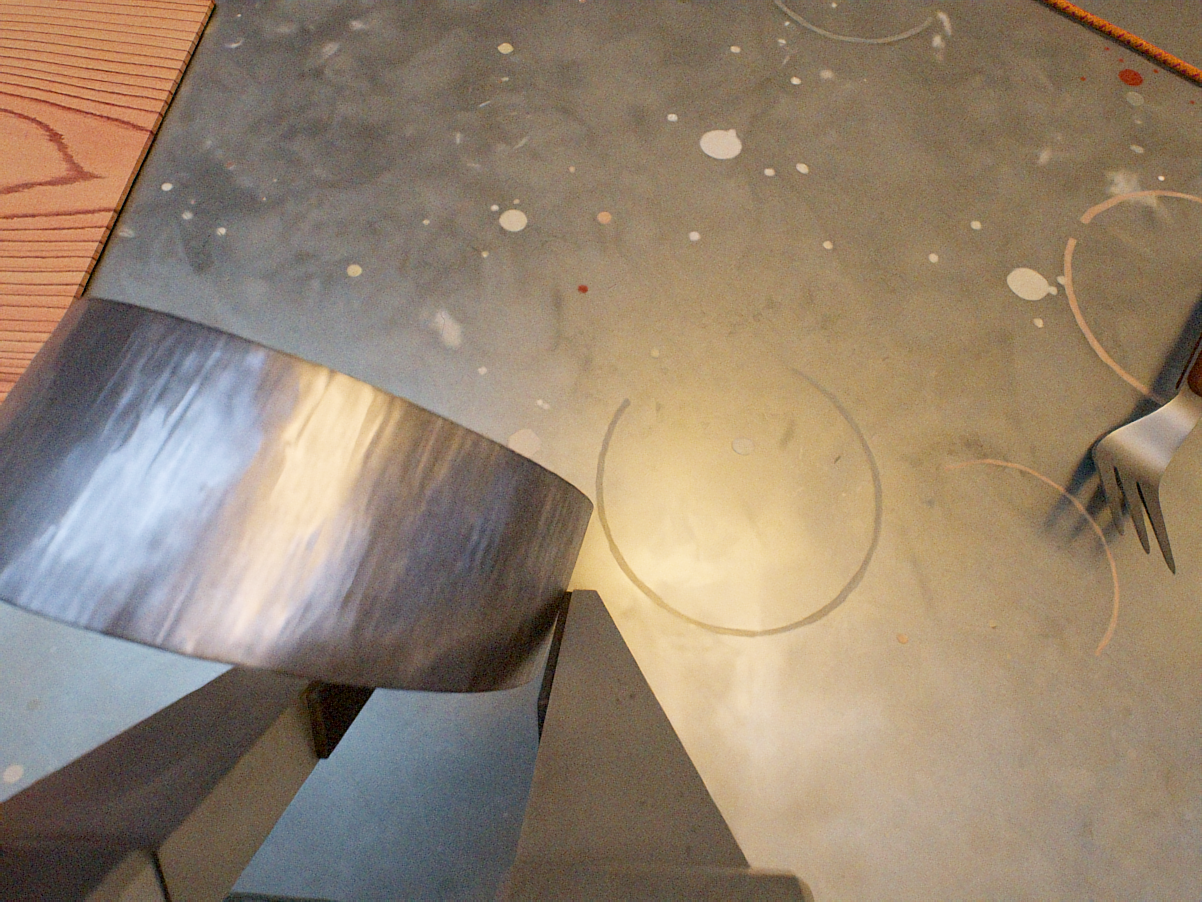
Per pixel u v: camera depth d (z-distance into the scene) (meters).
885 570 0.166
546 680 0.079
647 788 0.059
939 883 0.142
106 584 0.055
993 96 0.226
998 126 0.222
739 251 0.198
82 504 0.057
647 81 0.221
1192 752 0.154
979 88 0.227
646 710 0.072
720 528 0.168
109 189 0.192
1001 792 0.149
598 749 0.065
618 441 0.175
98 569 0.056
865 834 0.145
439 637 0.071
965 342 0.191
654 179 0.207
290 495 0.062
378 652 0.065
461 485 0.073
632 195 0.204
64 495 0.058
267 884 0.136
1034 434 0.181
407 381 0.178
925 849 0.144
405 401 0.069
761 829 0.144
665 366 0.183
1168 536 0.173
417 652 0.069
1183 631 0.164
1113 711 0.156
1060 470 0.178
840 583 0.164
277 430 0.062
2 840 0.052
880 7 0.240
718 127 0.215
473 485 0.074
